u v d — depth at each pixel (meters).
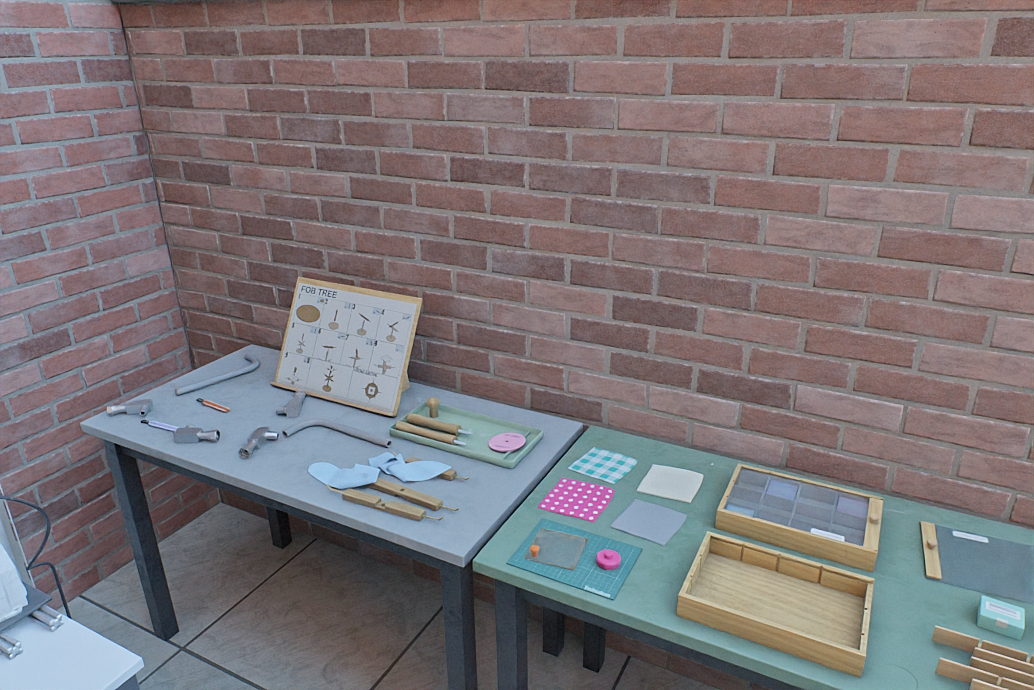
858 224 1.463
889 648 1.207
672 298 1.704
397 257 2.043
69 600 2.389
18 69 1.984
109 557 2.497
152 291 2.464
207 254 2.408
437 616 2.321
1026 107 1.273
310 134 2.030
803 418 1.657
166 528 2.685
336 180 2.045
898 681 1.145
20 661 1.118
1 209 2.008
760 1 1.403
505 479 1.676
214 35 2.063
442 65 1.765
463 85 1.758
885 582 1.351
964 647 1.191
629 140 1.618
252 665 2.148
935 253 1.416
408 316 1.972
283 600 2.394
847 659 1.151
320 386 2.066
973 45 1.276
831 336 1.562
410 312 1.971
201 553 2.614
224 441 1.845
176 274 2.522
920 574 1.370
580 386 1.907
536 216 1.792
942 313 1.447
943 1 1.272
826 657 1.167
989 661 1.154
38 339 2.156
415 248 2.001
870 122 1.388
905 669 1.167
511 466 1.710
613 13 1.538
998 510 1.530
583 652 2.104
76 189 2.178
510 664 1.521
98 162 2.226
